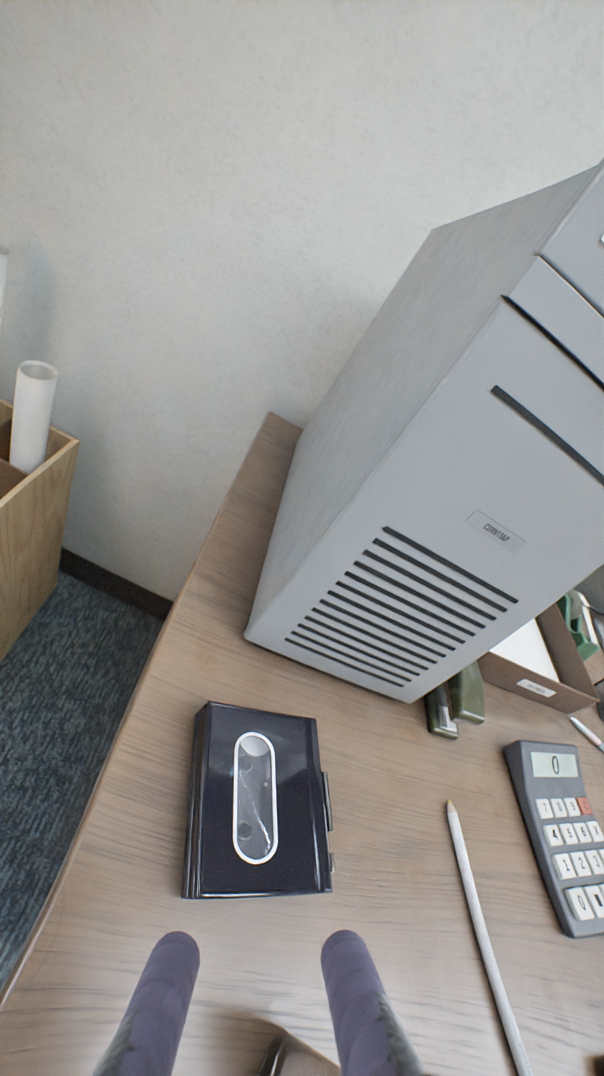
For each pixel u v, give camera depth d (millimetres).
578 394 179
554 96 414
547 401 184
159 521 903
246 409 725
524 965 232
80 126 468
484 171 466
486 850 286
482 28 390
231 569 380
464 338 187
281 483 537
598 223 135
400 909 223
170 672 275
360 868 234
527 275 150
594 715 539
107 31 417
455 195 490
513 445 200
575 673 532
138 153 484
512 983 221
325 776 248
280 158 482
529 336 167
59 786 690
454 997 200
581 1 380
